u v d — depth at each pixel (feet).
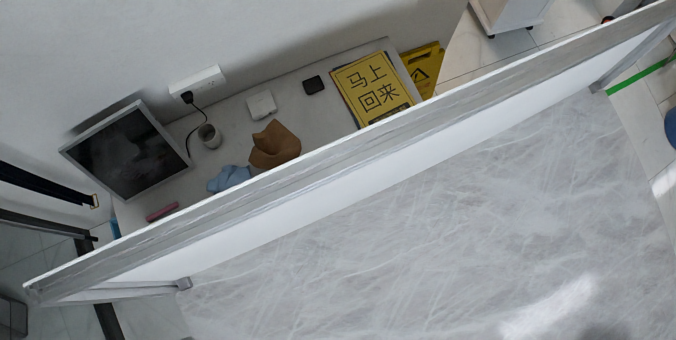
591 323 4.092
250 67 4.472
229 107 4.832
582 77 3.869
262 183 2.028
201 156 4.690
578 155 4.620
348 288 4.303
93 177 3.915
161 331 6.628
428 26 5.236
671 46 8.015
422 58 5.955
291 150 4.452
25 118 3.269
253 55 4.270
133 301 6.758
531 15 7.387
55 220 5.909
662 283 4.150
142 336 6.596
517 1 6.687
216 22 3.485
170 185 4.610
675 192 7.065
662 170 7.201
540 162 4.606
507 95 2.148
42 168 4.261
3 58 2.453
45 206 5.245
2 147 3.432
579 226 4.401
